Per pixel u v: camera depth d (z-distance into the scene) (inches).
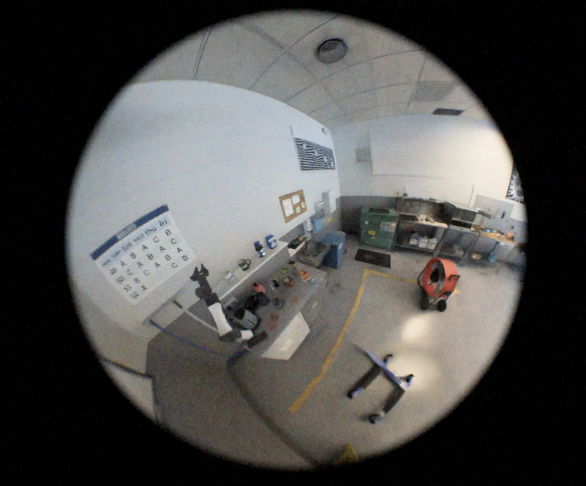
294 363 37.21
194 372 16.01
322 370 31.81
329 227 100.80
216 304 18.53
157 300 15.87
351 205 112.12
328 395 20.63
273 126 35.97
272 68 12.49
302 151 52.82
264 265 48.79
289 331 32.96
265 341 26.03
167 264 19.09
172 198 18.31
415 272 58.09
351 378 24.88
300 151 51.59
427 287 41.64
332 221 104.76
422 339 23.89
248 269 36.51
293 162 50.97
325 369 31.92
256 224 42.26
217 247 31.50
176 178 17.73
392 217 70.86
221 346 32.49
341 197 114.68
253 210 40.02
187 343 19.58
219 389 16.57
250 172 35.27
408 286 52.65
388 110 33.80
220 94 15.12
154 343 11.27
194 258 25.61
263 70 12.68
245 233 39.14
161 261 17.67
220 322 16.49
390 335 34.90
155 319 14.11
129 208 9.31
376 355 29.84
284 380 29.71
